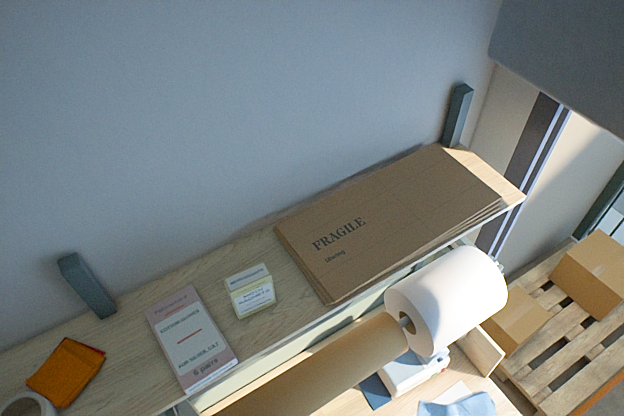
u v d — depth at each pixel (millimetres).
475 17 1124
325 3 857
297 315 1039
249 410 1154
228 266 1123
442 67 1185
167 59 758
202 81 823
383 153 1300
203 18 745
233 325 1023
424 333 1308
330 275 1068
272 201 1167
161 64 758
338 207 1201
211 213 1070
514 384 2718
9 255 839
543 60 864
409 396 1839
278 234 1173
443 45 1128
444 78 1222
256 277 958
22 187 765
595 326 2800
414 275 1391
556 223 2938
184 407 1583
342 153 1195
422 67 1140
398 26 1001
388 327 1299
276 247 1160
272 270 1116
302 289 1082
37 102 688
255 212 1158
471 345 1866
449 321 1294
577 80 822
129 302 1059
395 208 1199
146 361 969
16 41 620
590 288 2755
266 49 853
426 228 1157
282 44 865
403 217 1179
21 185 762
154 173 900
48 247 876
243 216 1143
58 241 880
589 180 2692
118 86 742
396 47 1041
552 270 3060
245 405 1166
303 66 929
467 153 1380
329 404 1819
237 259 1136
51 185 793
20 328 976
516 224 2466
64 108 717
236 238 1187
